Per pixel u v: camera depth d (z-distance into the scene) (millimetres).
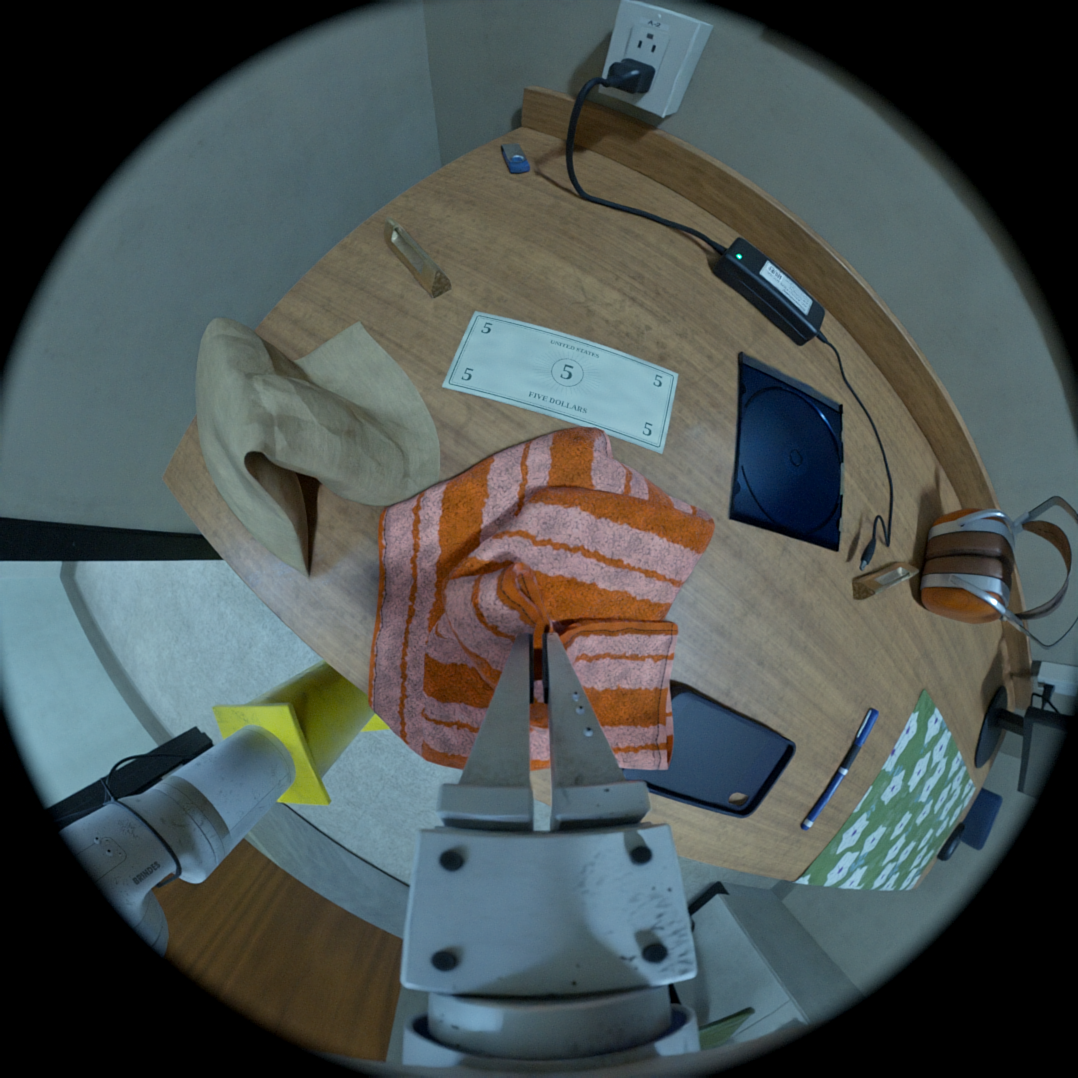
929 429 264
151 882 71
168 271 176
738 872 1014
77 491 193
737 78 105
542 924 56
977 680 286
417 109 245
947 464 269
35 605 496
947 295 144
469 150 331
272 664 919
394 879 897
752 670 245
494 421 236
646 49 101
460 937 52
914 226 121
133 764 507
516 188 246
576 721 123
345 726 437
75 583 797
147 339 205
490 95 223
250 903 444
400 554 215
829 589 254
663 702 206
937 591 227
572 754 110
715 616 244
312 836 843
